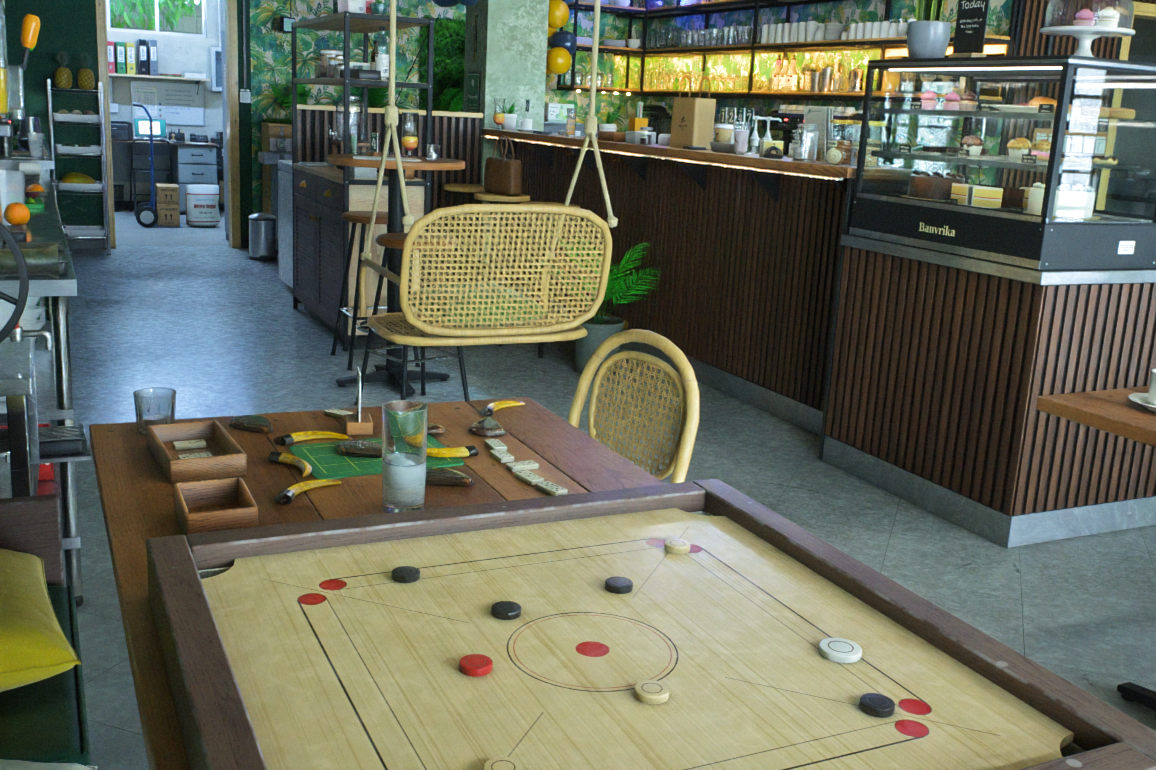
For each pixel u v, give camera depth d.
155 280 7.919
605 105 10.947
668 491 1.513
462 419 2.065
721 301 5.558
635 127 6.068
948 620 1.162
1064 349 3.591
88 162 9.138
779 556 1.362
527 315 4.127
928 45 4.033
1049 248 3.500
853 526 3.811
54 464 3.418
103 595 2.996
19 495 2.271
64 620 1.871
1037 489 3.696
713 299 5.607
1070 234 3.524
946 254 3.832
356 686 1.008
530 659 1.074
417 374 5.431
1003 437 3.673
